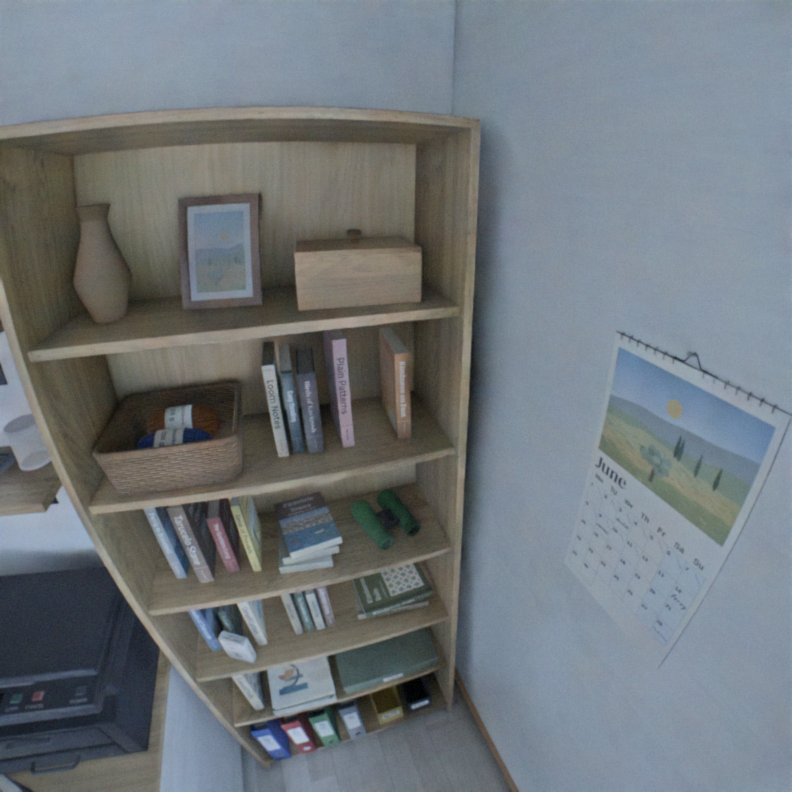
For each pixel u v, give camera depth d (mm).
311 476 688
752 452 329
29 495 527
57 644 513
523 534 774
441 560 1002
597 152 494
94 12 507
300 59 716
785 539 295
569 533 627
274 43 683
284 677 952
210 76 652
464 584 1144
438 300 744
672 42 356
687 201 382
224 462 624
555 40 528
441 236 762
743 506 336
